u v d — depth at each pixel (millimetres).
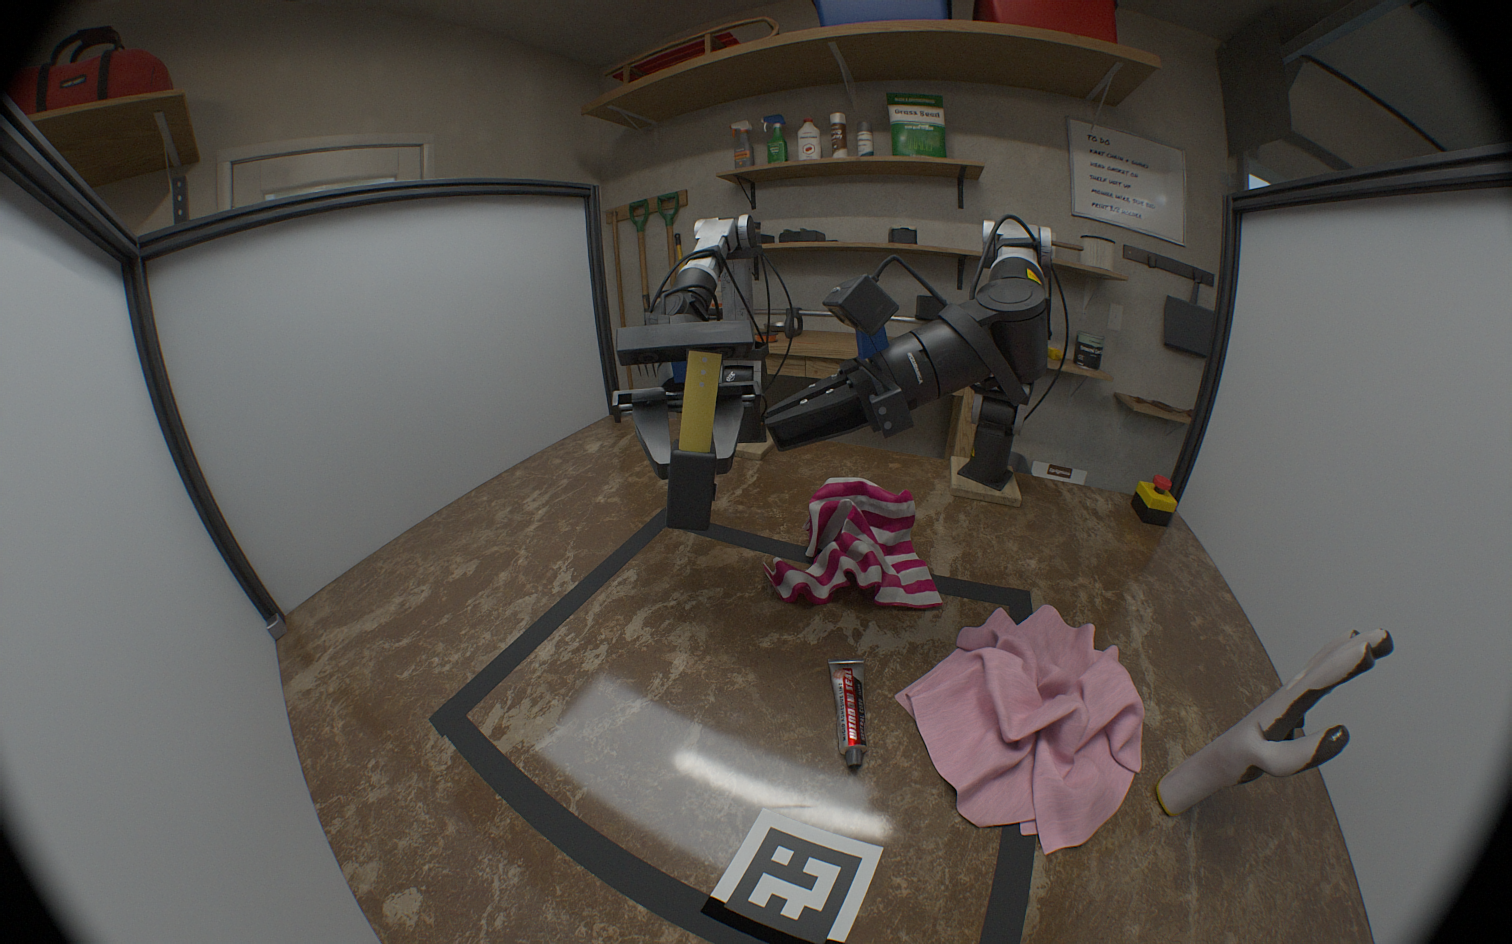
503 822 185
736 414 372
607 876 163
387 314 453
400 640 336
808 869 174
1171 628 272
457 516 600
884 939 115
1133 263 960
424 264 490
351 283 373
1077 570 407
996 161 1070
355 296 387
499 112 1107
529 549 522
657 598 441
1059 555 440
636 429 378
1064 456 1461
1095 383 1264
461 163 1073
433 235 486
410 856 126
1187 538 399
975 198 1192
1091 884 96
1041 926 86
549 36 1010
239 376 227
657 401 367
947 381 258
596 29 1061
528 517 599
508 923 109
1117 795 147
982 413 565
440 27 611
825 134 1311
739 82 1176
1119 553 415
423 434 570
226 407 213
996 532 507
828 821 208
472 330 626
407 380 521
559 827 193
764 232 1649
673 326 335
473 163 1124
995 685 255
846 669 326
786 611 418
